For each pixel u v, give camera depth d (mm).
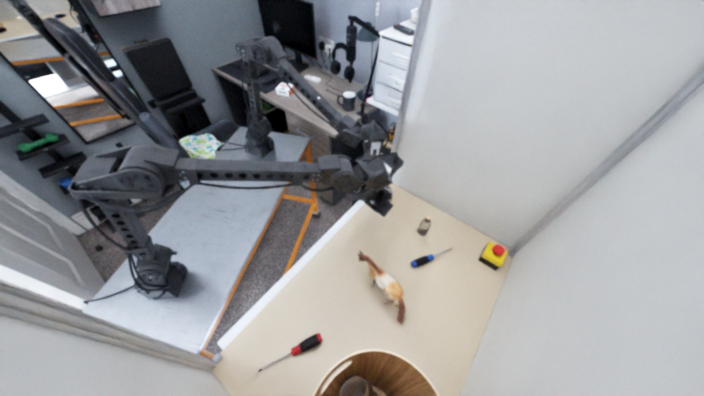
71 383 274
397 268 923
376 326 796
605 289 404
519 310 651
